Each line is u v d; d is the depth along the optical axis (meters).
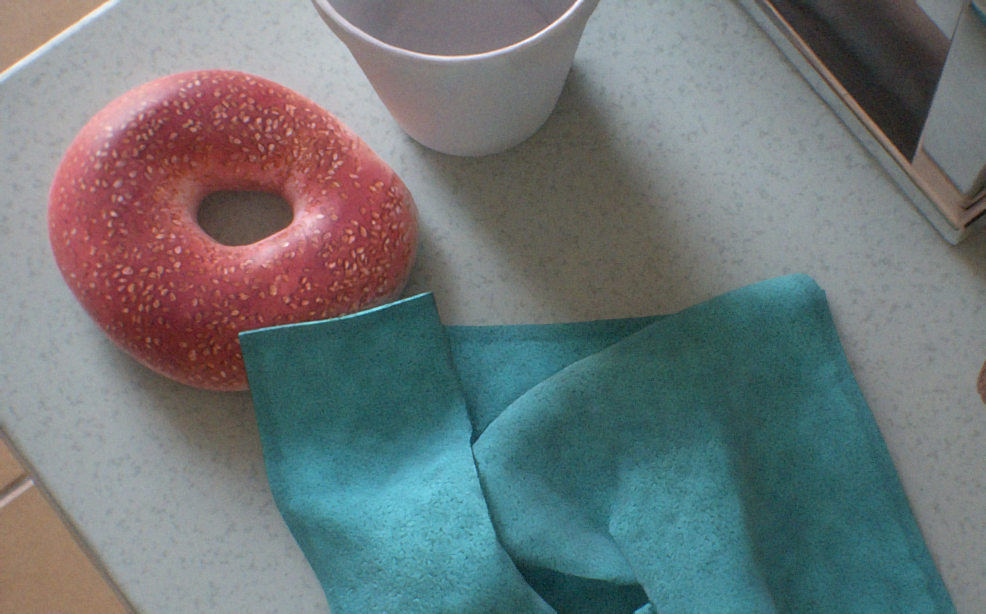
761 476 0.653
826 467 0.657
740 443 0.644
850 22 0.689
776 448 0.658
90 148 0.669
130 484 0.668
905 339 0.678
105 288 0.657
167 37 0.707
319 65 0.704
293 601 0.658
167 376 0.667
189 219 0.669
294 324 0.652
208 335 0.654
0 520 1.468
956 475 0.666
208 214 0.691
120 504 0.666
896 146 0.678
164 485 0.668
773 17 0.690
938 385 0.674
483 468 0.649
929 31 0.688
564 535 0.646
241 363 0.657
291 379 0.656
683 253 0.686
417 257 0.686
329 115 0.680
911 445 0.669
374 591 0.643
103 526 0.664
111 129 0.670
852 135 0.696
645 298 0.682
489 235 0.688
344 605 0.651
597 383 0.652
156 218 0.663
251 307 0.656
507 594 0.630
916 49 0.686
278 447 0.661
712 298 0.666
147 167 0.667
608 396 0.652
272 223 0.690
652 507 0.645
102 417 0.673
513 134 0.680
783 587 0.652
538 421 0.656
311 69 0.703
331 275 0.661
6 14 1.566
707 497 0.632
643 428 0.650
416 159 0.695
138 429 0.672
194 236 0.665
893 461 0.668
